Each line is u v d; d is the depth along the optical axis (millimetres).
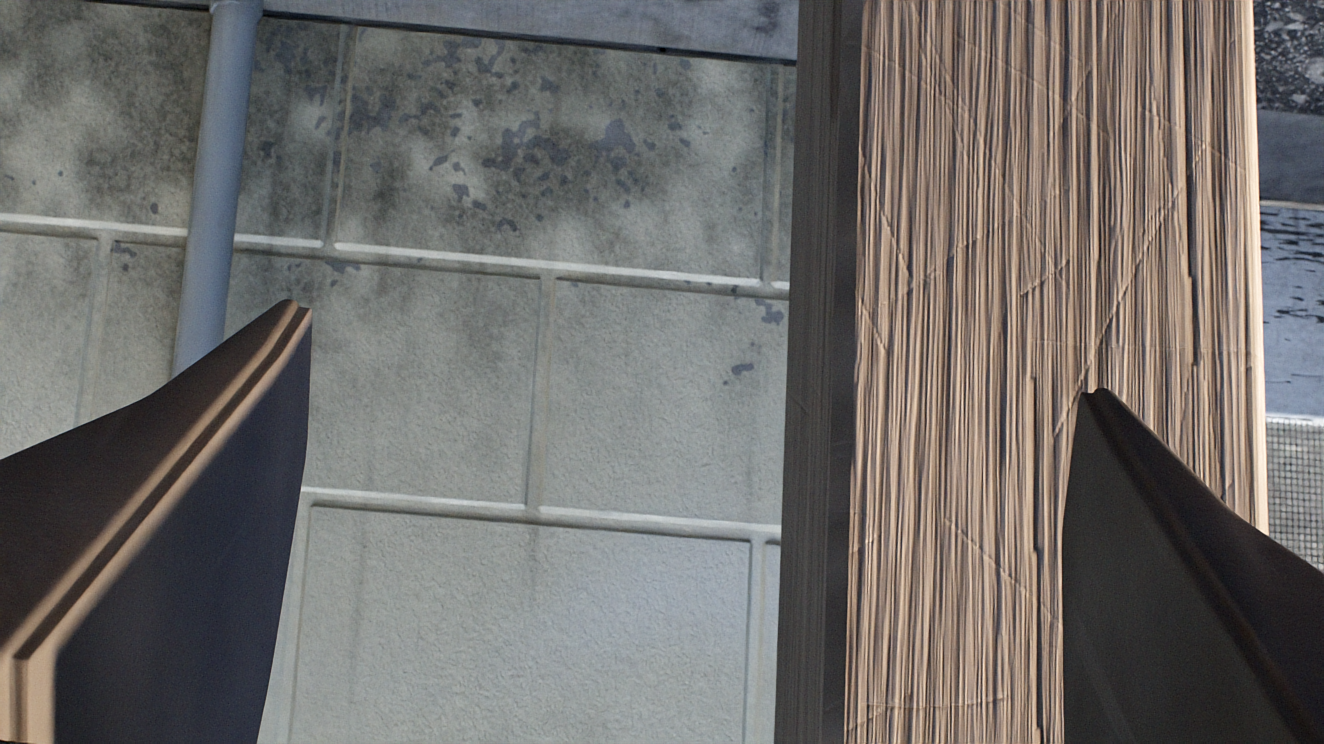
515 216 2062
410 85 2090
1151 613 158
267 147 2062
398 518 1977
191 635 154
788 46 2098
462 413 2009
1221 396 701
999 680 670
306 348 185
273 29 2095
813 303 762
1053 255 709
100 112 2059
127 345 2002
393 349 2020
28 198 2031
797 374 797
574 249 2058
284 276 2031
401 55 2098
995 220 711
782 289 2068
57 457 147
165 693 149
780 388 2037
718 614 1975
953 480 686
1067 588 185
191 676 155
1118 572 168
